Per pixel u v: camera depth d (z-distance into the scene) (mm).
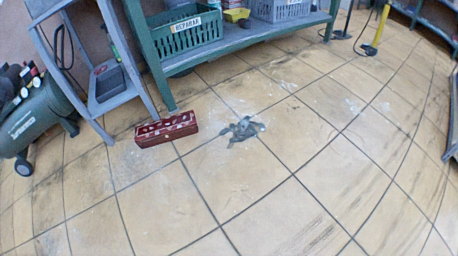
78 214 568
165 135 772
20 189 596
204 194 642
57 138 872
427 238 372
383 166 637
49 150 808
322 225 529
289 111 888
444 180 505
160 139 780
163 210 603
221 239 531
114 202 618
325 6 2184
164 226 563
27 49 597
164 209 605
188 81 1113
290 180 655
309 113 871
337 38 1453
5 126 472
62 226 515
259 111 901
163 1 1031
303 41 1417
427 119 772
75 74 950
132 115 949
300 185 638
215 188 656
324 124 819
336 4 1112
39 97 590
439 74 1121
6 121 477
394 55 1296
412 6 1941
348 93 956
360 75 1073
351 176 633
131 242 516
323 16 1173
